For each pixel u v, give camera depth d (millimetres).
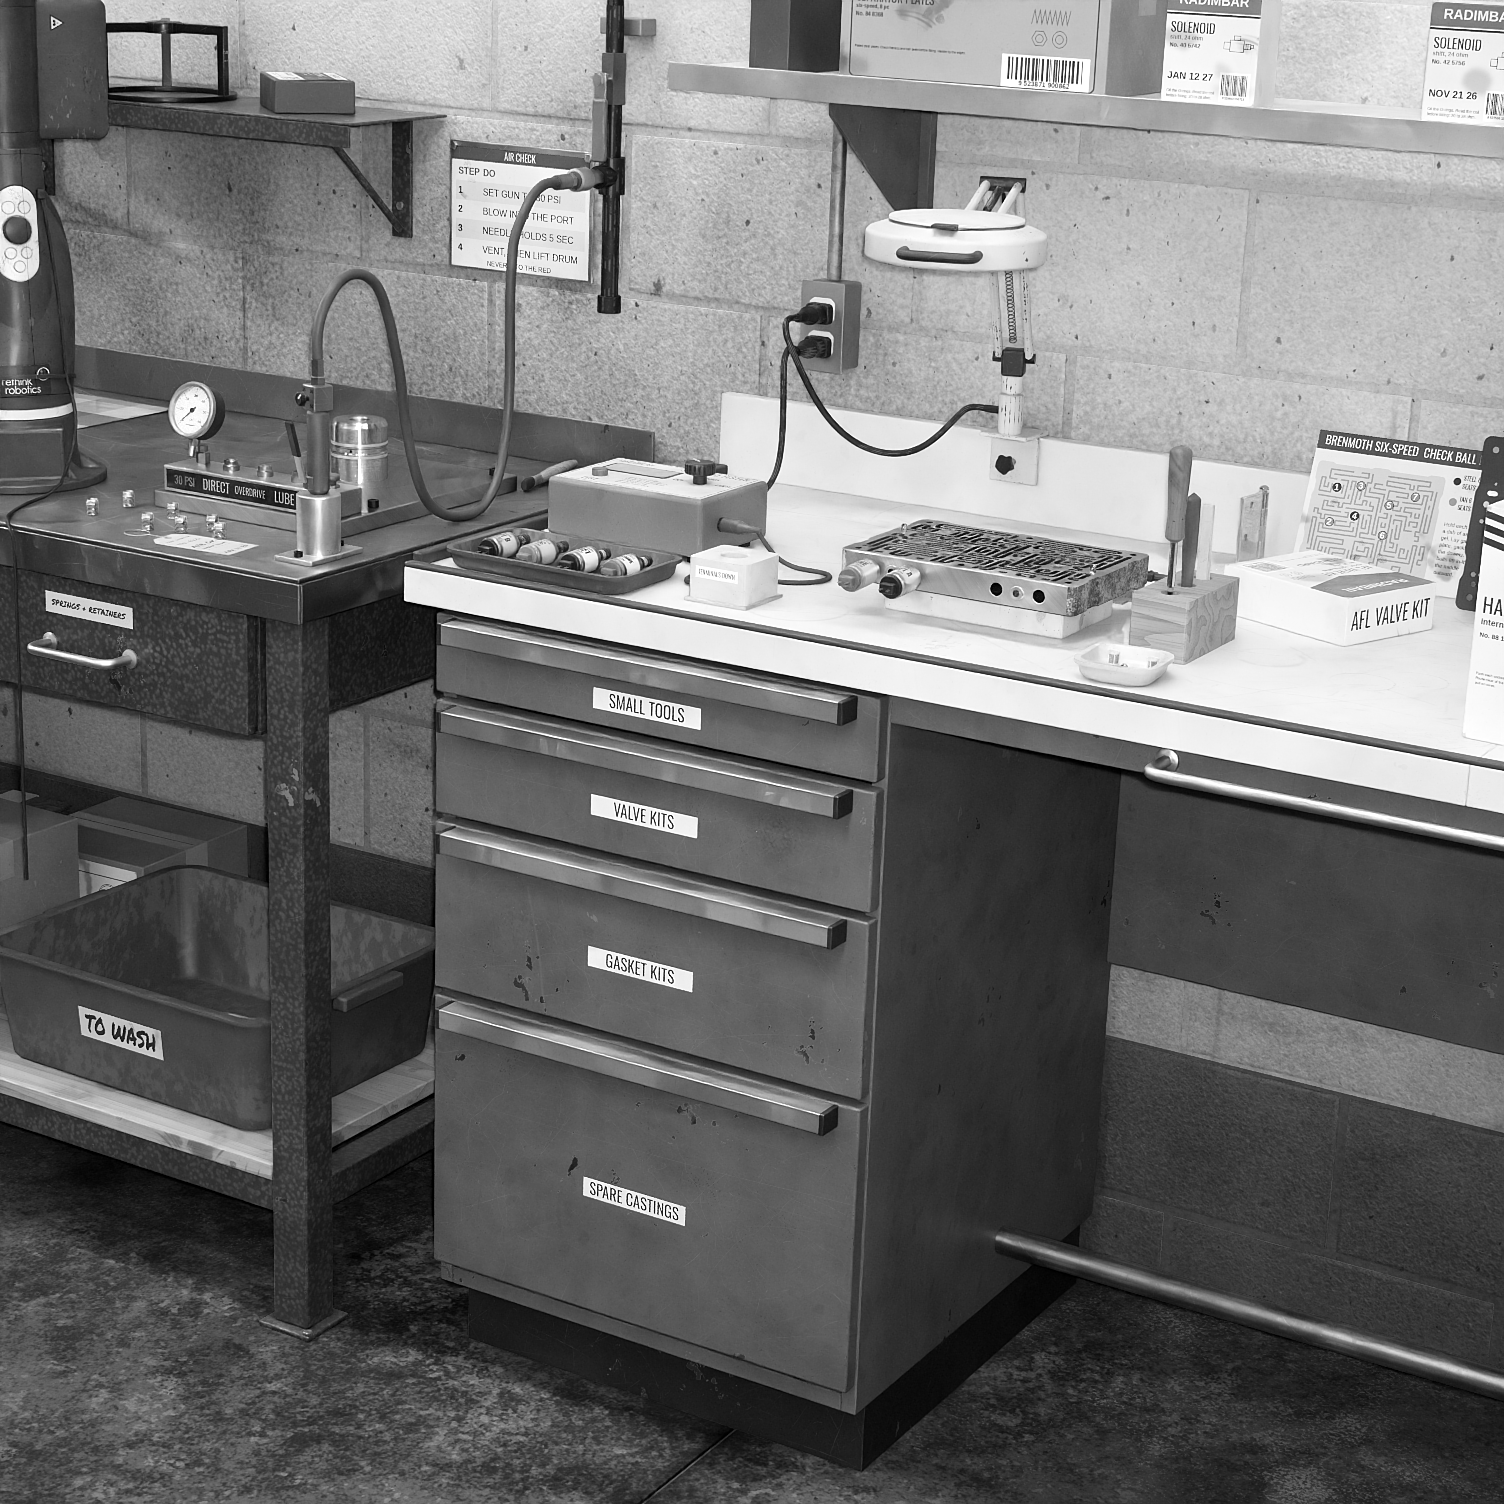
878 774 2888
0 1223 3660
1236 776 2704
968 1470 3178
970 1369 3372
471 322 3802
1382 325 3176
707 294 3607
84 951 3757
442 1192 3309
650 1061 3092
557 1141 3204
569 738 3036
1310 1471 3201
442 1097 3276
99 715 4312
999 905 3184
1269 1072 3458
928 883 3022
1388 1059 3372
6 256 3448
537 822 3117
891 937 2971
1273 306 3235
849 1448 3167
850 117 3244
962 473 3456
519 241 3727
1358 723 2665
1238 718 2656
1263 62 2972
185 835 4079
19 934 3659
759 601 3006
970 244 2790
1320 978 3337
